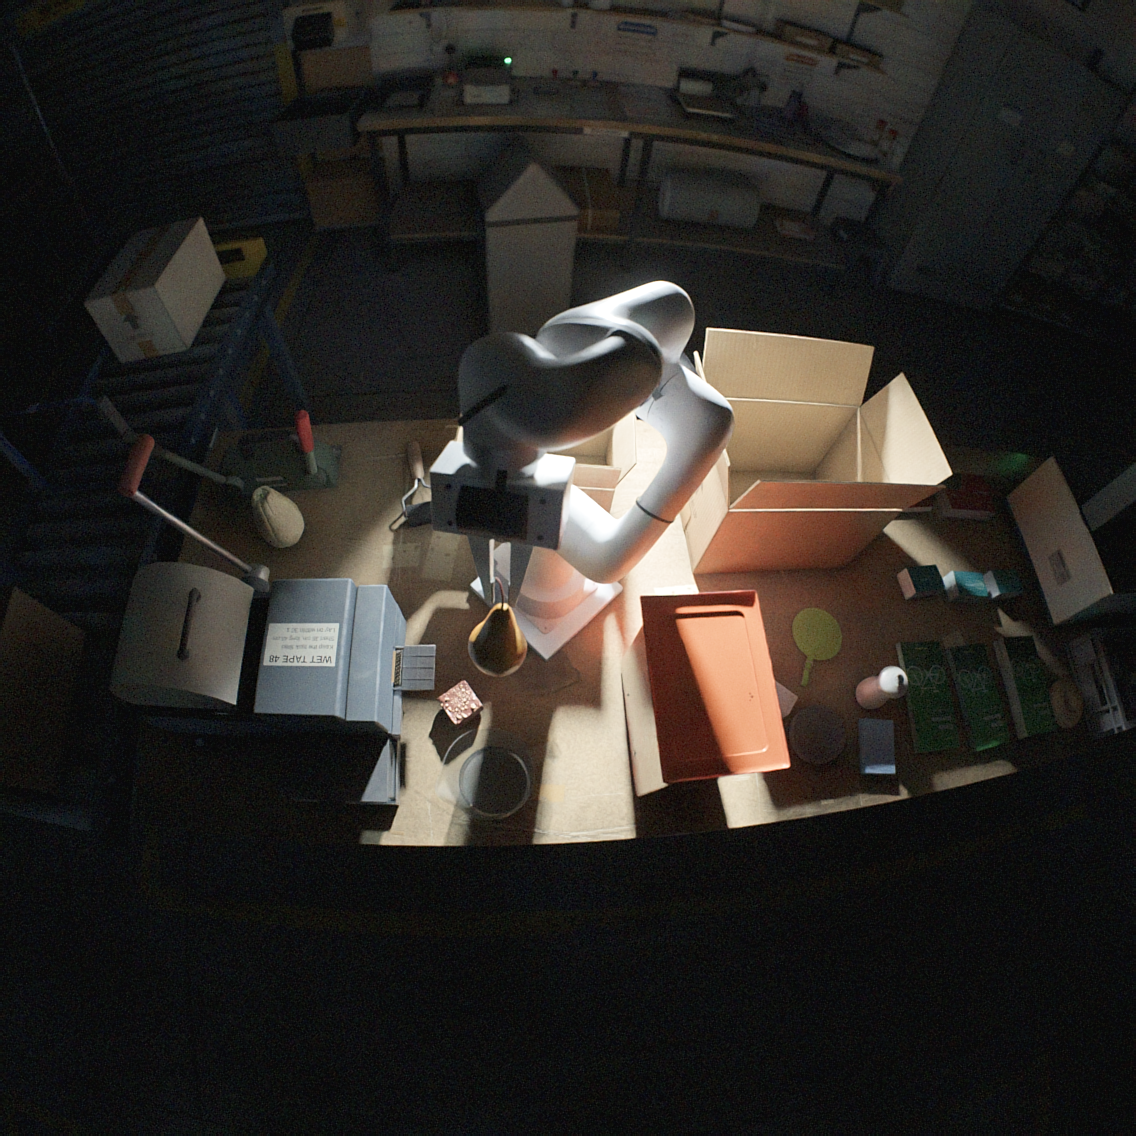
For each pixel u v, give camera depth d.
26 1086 0.850
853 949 1.489
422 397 2.243
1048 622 1.040
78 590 0.868
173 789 0.734
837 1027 1.371
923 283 3.032
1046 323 3.359
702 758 0.612
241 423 1.552
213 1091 1.062
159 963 1.215
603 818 0.810
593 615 0.935
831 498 0.781
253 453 0.920
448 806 0.792
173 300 1.055
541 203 1.852
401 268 2.633
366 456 1.044
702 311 2.689
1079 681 0.983
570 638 0.920
